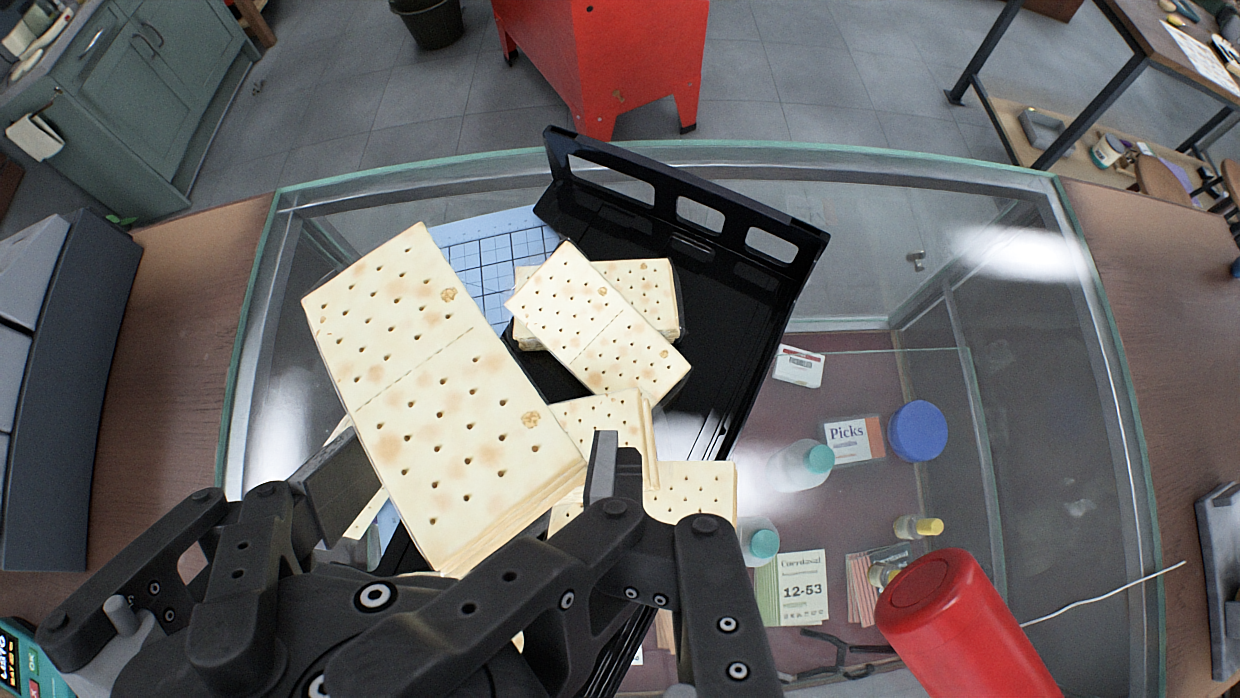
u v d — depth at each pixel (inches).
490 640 2.43
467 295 5.67
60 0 29.93
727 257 13.73
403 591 2.93
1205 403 13.33
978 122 66.32
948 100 67.41
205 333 13.26
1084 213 15.65
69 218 10.60
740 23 70.56
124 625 2.15
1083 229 15.38
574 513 10.46
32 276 8.95
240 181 60.30
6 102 26.09
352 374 5.20
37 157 34.00
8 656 7.76
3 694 8.02
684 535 3.61
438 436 4.99
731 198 11.74
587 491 4.24
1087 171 55.62
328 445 4.82
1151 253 15.35
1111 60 79.48
